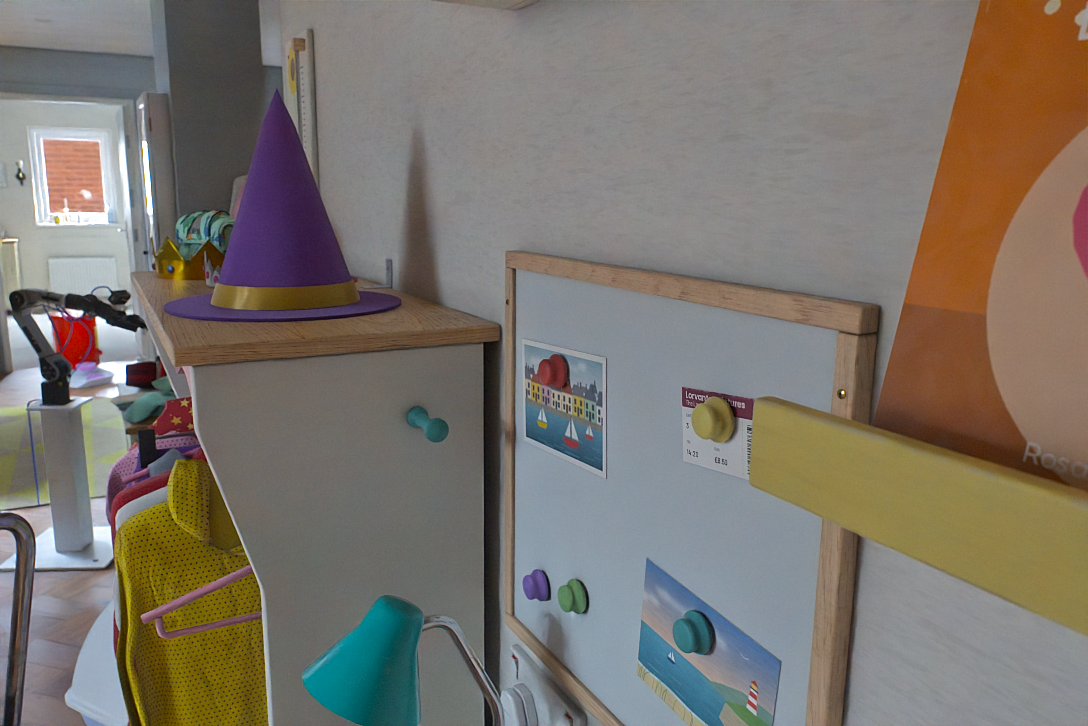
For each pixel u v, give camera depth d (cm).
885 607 47.1
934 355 37.1
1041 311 33.3
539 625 84.0
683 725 63.5
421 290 109.3
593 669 75.0
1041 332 33.2
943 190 37.9
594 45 68.4
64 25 517.8
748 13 52.7
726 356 55.6
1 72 596.5
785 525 52.0
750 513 54.8
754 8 52.2
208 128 382.0
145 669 110.2
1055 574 26.5
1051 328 32.9
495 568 95.4
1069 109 33.5
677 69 59.3
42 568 307.7
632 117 64.6
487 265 90.4
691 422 59.3
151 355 676.3
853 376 45.7
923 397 37.3
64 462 314.7
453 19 92.9
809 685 50.6
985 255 35.7
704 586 59.8
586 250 72.2
